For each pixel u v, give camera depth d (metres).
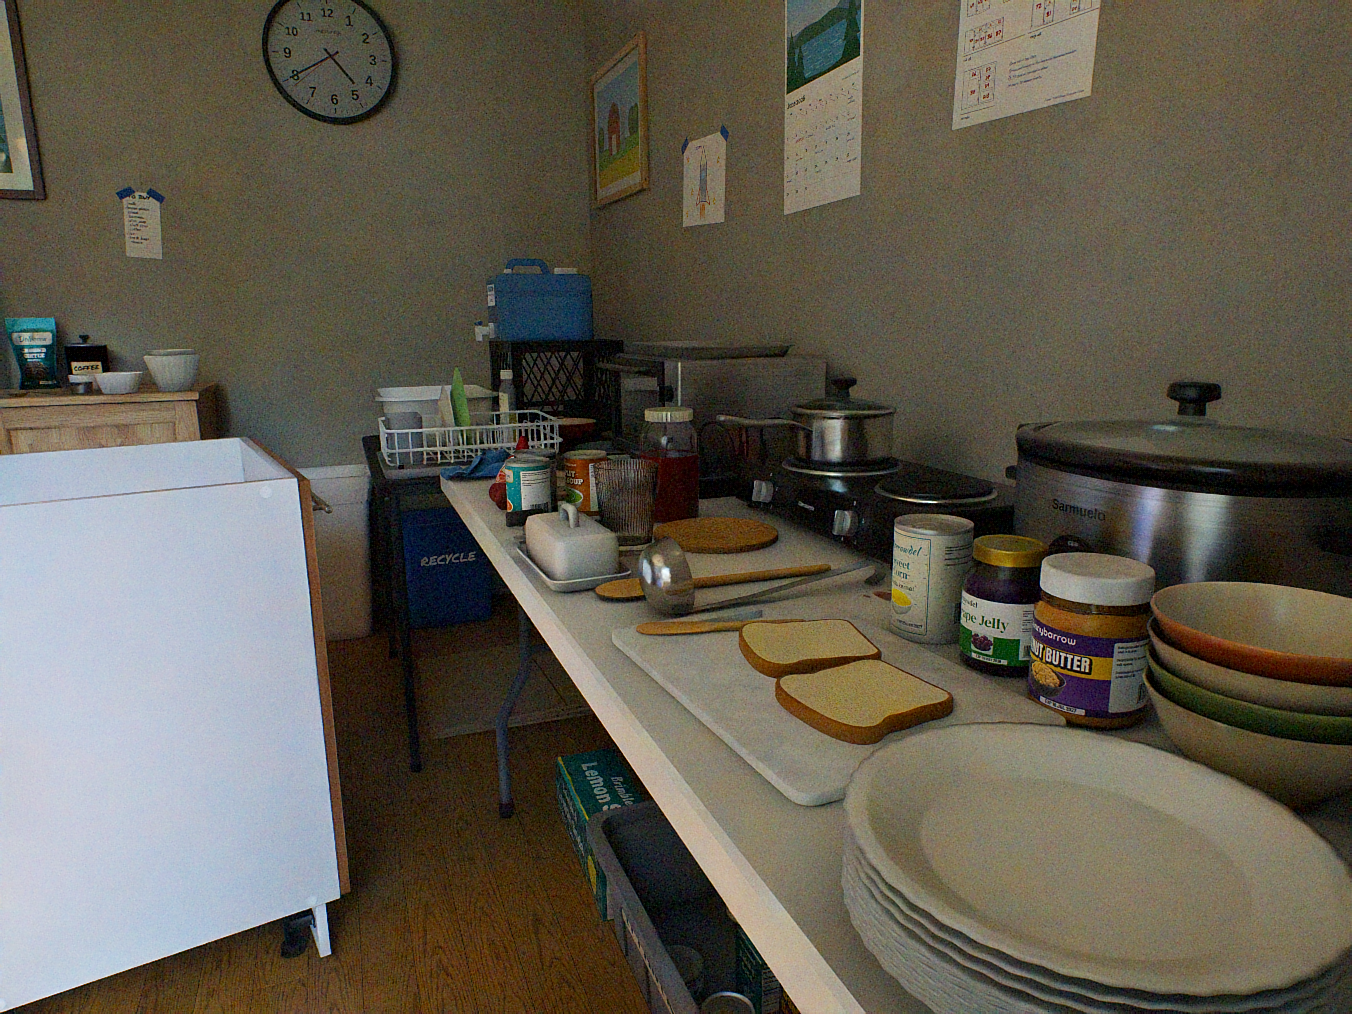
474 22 3.052
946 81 1.409
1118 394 1.152
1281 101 0.927
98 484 1.698
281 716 1.386
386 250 3.089
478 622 3.135
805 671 0.757
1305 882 0.400
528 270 3.277
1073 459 0.802
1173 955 0.372
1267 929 0.379
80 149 2.721
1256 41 0.946
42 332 2.709
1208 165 1.009
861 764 0.499
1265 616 0.626
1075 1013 0.347
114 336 2.846
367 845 1.809
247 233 2.926
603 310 3.258
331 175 2.983
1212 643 0.534
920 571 0.840
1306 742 0.509
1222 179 0.995
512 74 3.128
